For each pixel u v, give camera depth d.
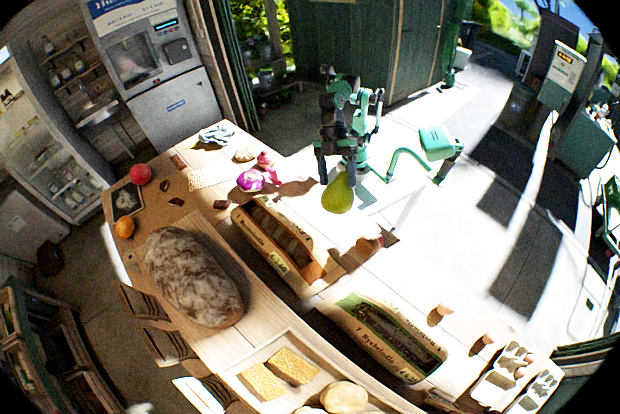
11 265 1.115
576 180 1.599
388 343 0.400
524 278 1.164
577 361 0.390
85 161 1.429
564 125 1.639
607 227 0.962
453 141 0.465
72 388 0.609
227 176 0.845
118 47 1.209
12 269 1.101
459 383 0.362
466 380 0.362
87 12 0.666
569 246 1.201
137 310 0.427
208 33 1.288
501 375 0.321
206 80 1.711
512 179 1.710
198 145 0.980
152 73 1.523
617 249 0.787
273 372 0.312
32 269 1.428
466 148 1.979
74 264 1.494
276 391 0.275
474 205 1.587
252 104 1.998
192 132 1.992
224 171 0.860
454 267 1.322
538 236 1.333
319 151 0.473
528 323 0.950
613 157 1.803
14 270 1.126
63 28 0.824
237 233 0.704
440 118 2.289
